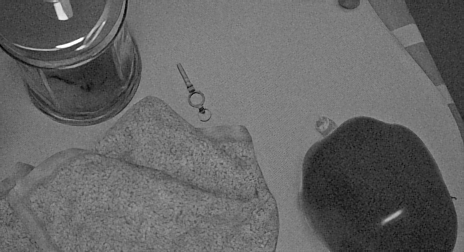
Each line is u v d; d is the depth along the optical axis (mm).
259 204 643
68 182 617
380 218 561
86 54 550
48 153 670
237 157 657
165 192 602
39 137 673
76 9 548
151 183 606
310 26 694
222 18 694
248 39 691
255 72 686
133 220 600
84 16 547
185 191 602
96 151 631
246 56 688
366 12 696
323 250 657
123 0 555
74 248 615
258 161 671
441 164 672
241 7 696
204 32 692
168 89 681
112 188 607
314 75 685
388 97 682
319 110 680
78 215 614
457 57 898
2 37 546
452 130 677
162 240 600
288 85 684
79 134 674
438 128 678
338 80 684
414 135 615
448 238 575
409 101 682
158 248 618
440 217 569
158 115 631
